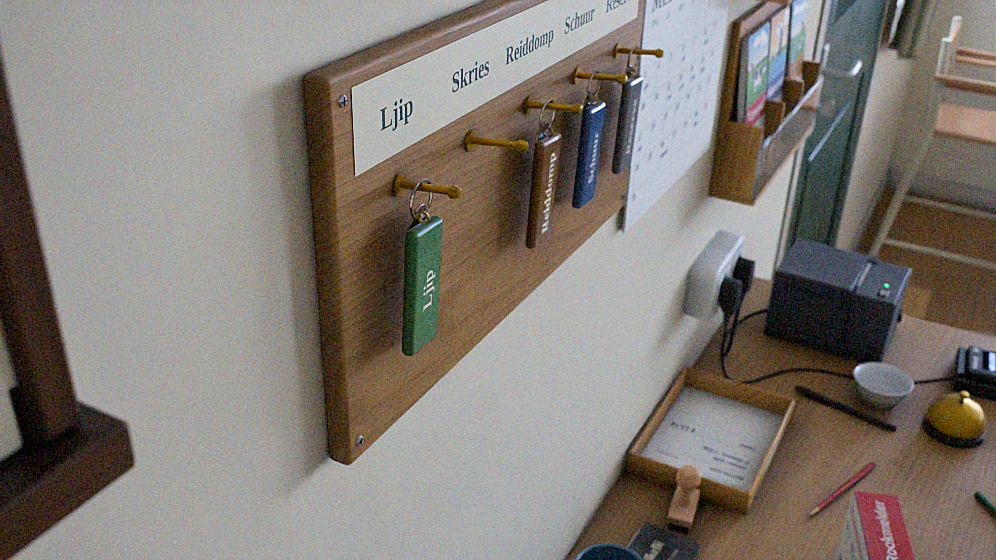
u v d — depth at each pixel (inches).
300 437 22.82
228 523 21.12
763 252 72.62
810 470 51.51
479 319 28.39
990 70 145.76
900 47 103.55
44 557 16.56
